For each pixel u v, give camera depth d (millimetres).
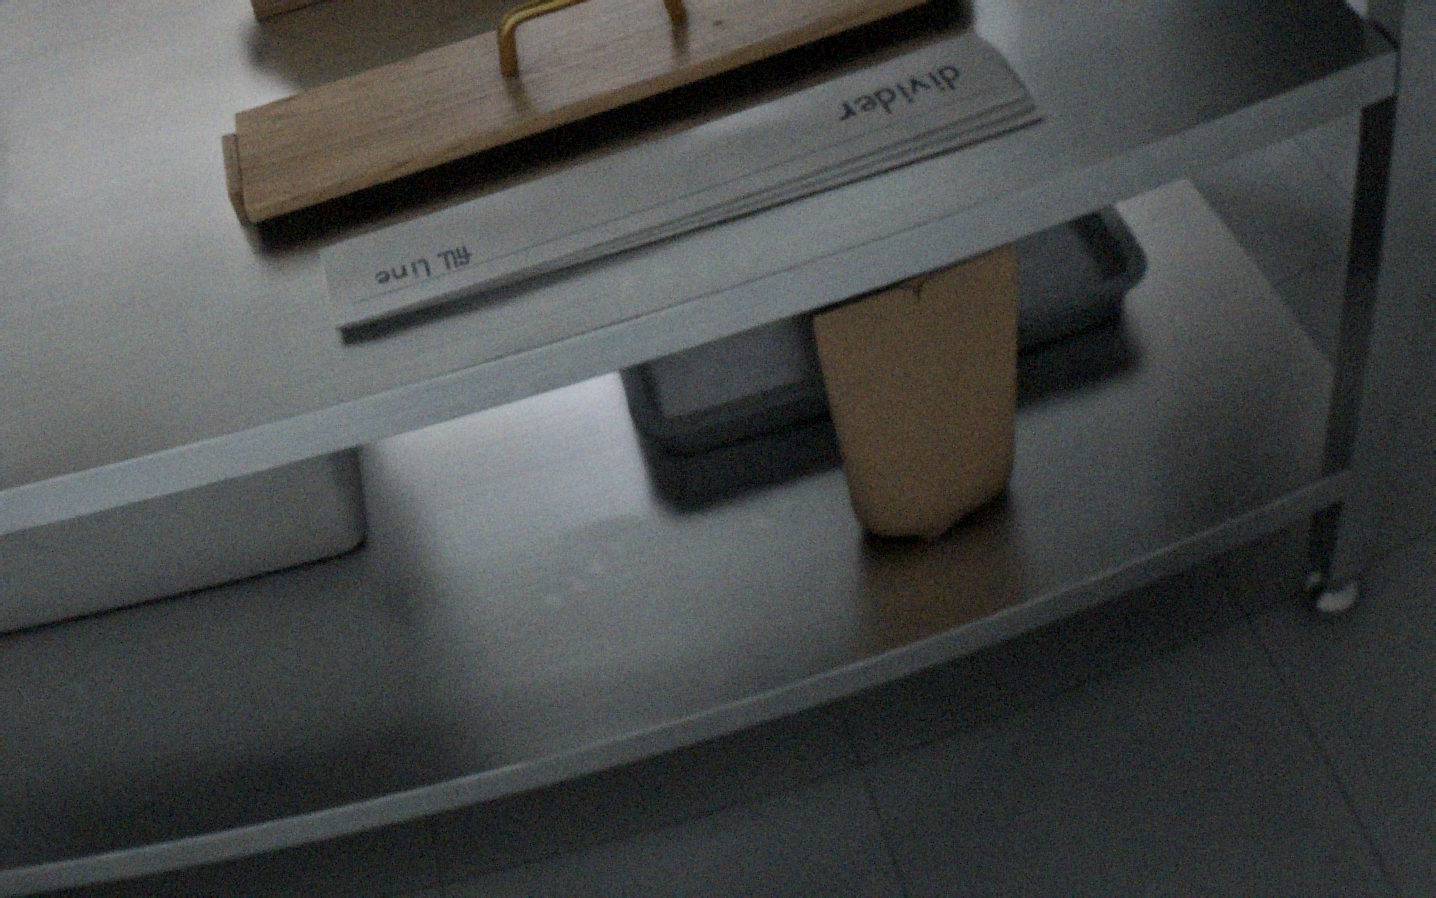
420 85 974
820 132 851
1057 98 825
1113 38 850
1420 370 1145
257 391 827
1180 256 1131
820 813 1032
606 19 974
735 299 791
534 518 1131
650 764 1112
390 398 802
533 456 1182
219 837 974
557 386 808
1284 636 1006
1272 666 990
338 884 1097
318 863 1118
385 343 830
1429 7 749
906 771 1037
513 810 1113
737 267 800
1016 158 798
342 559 1150
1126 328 1094
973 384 954
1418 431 1098
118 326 903
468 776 963
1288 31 804
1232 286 1088
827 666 951
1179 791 941
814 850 1008
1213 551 938
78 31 1202
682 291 798
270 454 814
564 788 1117
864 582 995
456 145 917
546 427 1203
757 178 837
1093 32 860
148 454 810
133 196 1005
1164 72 813
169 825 988
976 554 982
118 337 895
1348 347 894
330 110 979
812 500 1067
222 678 1085
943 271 931
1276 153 1410
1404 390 889
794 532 1049
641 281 813
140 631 1141
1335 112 776
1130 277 1075
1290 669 982
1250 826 896
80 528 1120
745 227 822
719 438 1127
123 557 1137
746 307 794
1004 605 942
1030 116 817
